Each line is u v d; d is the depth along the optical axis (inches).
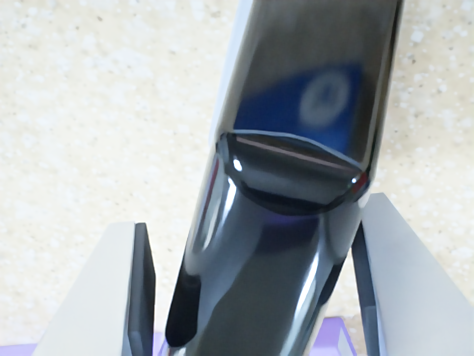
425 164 11.55
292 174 7.67
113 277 8.78
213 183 7.82
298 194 7.68
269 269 8.00
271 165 7.67
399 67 10.84
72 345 8.16
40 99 11.77
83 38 11.19
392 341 7.81
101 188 12.45
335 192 7.68
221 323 8.39
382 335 7.99
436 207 11.89
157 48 11.13
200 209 8.02
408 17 10.47
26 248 13.25
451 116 11.11
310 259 7.93
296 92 7.98
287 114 7.84
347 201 7.70
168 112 11.62
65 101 11.74
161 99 11.53
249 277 8.07
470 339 7.74
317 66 8.17
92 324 8.33
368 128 7.94
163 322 13.72
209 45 11.01
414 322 7.95
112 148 12.05
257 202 7.70
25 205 12.80
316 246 7.87
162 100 11.54
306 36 8.33
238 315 8.30
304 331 8.44
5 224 13.05
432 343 7.75
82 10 10.98
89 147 12.09
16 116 11.97
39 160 12.33
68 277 13.46
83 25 11.09
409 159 11.54
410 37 10.61
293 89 7.99
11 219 12.98
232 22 10.80
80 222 12.84
